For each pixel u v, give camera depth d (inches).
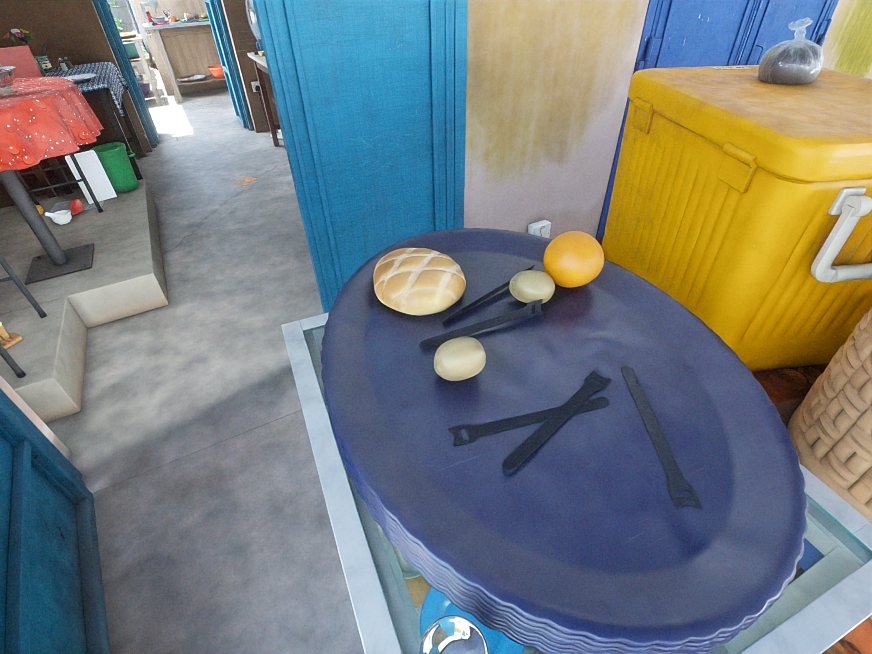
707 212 26.98
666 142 30.14
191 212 119.49
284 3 37.24
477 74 49.77
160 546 50.04
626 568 11.61
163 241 107.07
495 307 20.56
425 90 47.73
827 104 25.10
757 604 10.32
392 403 16.23
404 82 46.15
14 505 39.24
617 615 10.37
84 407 66.51
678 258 30.44
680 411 15.60
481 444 14.76
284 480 56.30
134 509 53.59
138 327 81.30
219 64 239.48
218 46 173.69
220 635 43.12
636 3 54.69
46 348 65.94
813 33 74.86
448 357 15.77
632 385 16.54
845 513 14.90
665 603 10.64
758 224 23.25
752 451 14.01
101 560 48.90
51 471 48.32
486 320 19.00
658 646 10.03
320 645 42.34
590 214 72.92
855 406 20.88
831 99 25.99
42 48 132.94
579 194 68.96
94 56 139.91
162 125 189.68
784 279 24.97
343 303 20.25
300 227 110.67
